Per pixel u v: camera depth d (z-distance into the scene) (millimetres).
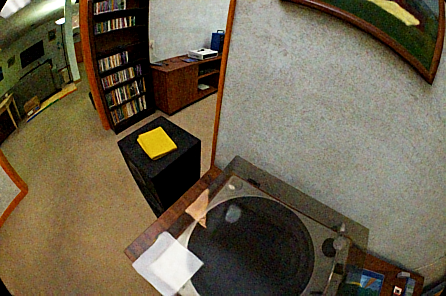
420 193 191
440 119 107
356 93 244
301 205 498
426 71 98
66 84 2608
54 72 1947
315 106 317
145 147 464
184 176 552
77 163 1234
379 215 313
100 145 1466
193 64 1764
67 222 800
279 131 409
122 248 835
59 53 3148
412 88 147
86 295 451
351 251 374
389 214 286
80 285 487
